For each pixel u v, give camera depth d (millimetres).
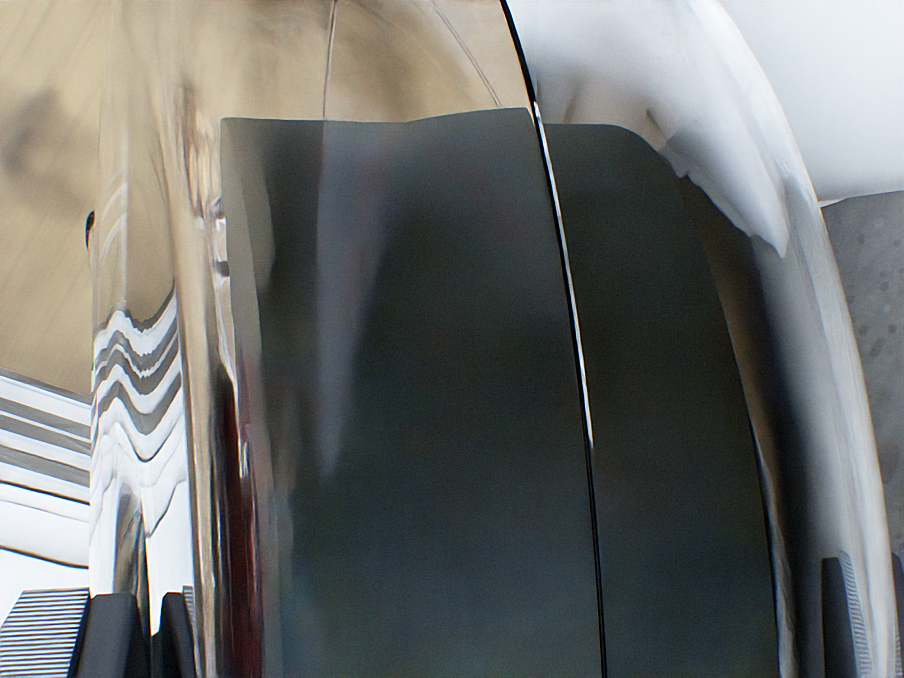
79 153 303
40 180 302
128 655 109
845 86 277
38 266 307
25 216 303
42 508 298
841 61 275
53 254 308
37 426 308
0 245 303
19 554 298
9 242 304
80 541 303
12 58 292
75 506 300
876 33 273
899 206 378
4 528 295
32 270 307
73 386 318
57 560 302
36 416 310
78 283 312
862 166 289
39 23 292
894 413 369
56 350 314
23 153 299
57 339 314
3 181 299
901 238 376
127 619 111
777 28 274
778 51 276
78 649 109
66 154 302
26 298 309
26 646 108
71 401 315
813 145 287
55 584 301
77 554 303
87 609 112
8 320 309
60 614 111
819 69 276
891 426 369
